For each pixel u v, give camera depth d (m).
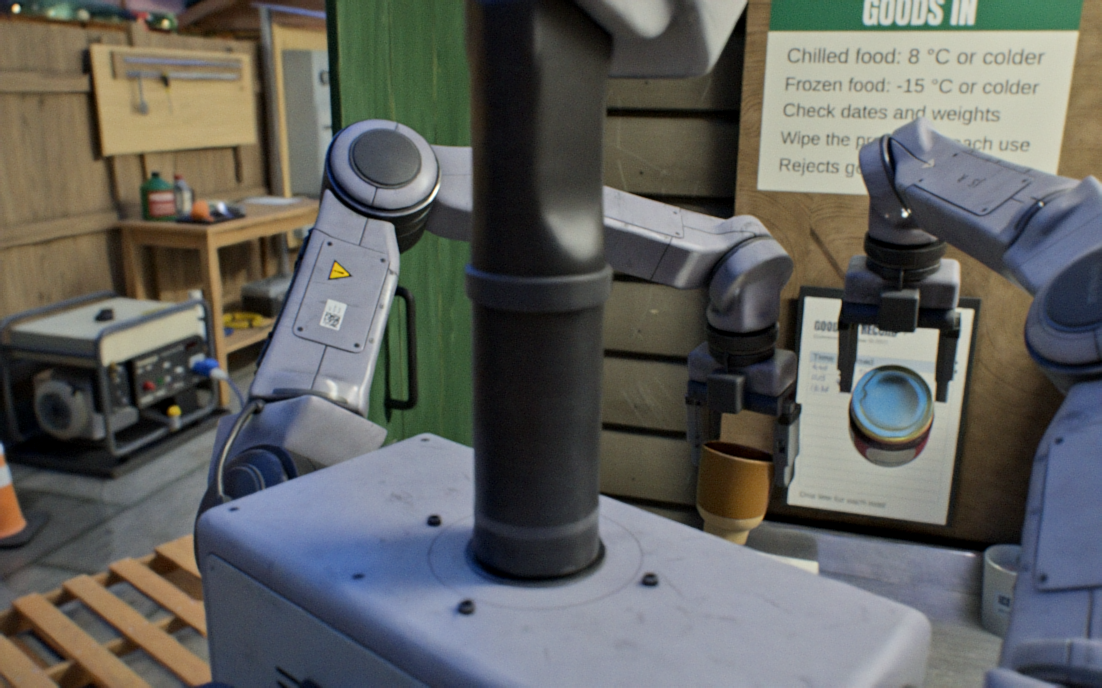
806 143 1.206
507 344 0.391
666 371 1.380
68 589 2.741
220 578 0.471
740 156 1.235
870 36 1.152
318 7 7.885
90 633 2.709
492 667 0.357
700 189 1.296
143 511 3.483
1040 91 1.113
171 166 4.970
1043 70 1.106
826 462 1.282
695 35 0.399
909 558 1.280
